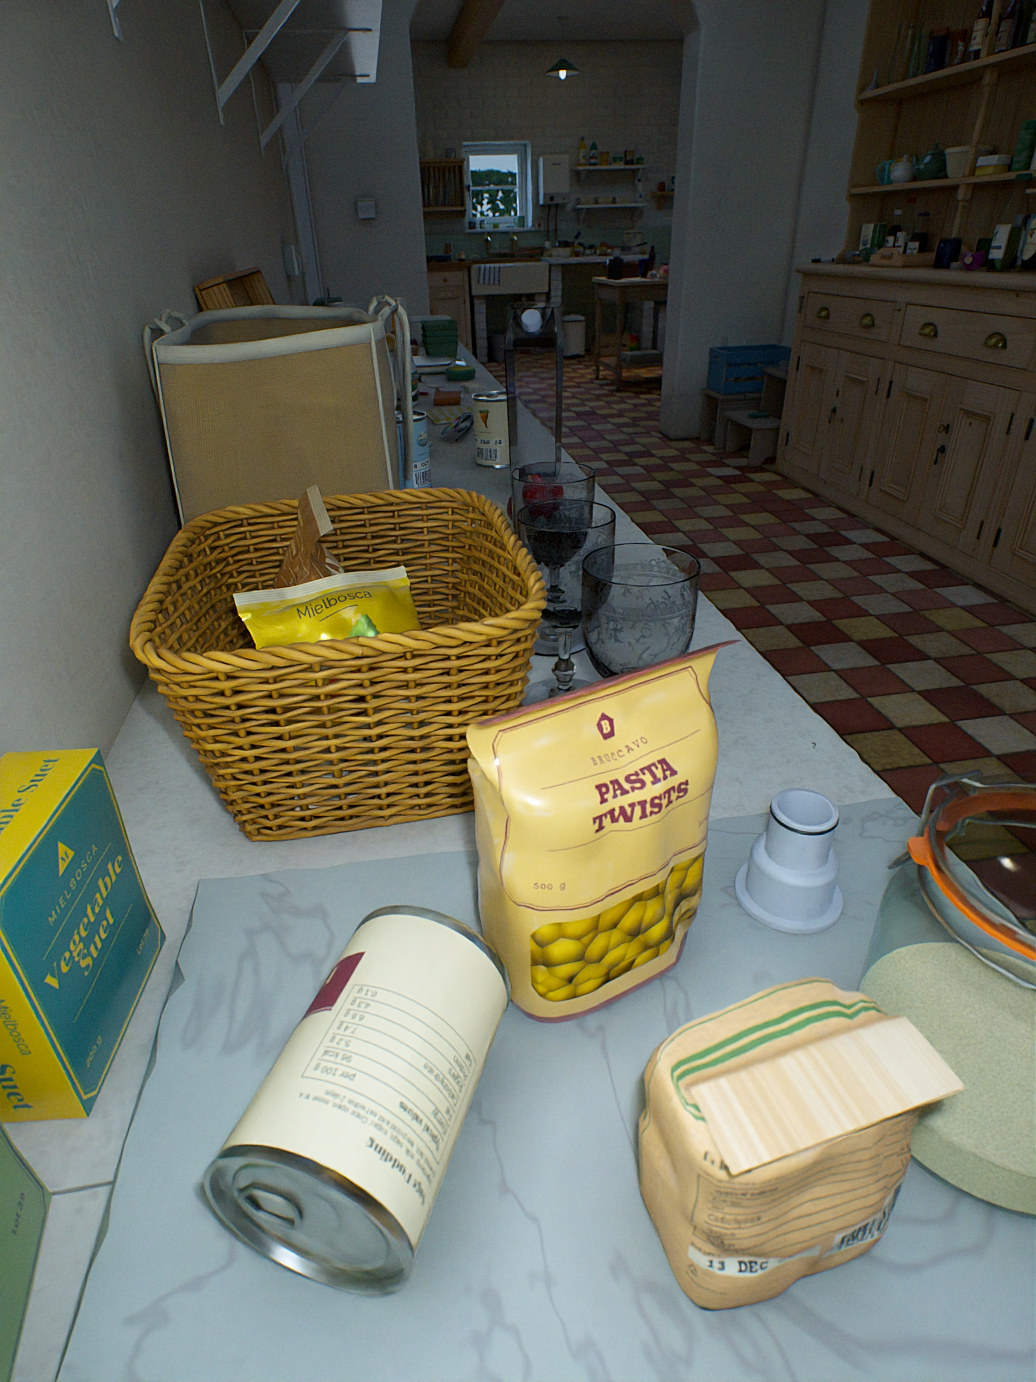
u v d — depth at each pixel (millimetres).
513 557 527
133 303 798
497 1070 345
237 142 1661
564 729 318
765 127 3986
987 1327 260
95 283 692
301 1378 254
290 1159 240
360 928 337
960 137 3000
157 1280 279
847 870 445
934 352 2826
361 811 500
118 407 717
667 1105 242
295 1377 254
